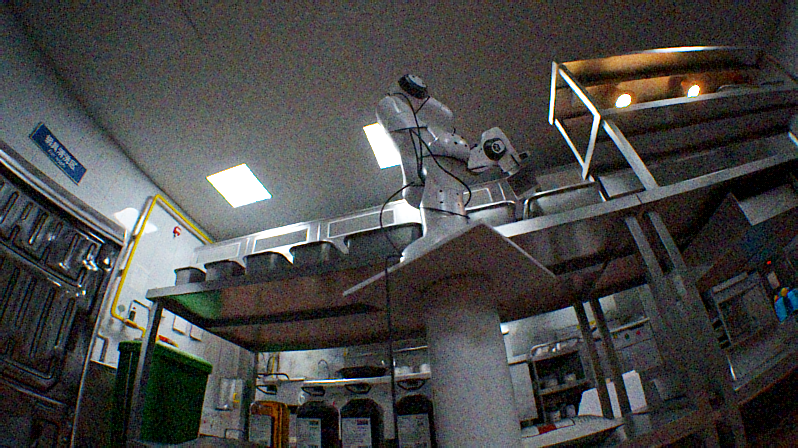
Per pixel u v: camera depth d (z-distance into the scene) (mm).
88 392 1045
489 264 581
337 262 913
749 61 1110
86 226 824
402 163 891
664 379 850
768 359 475
